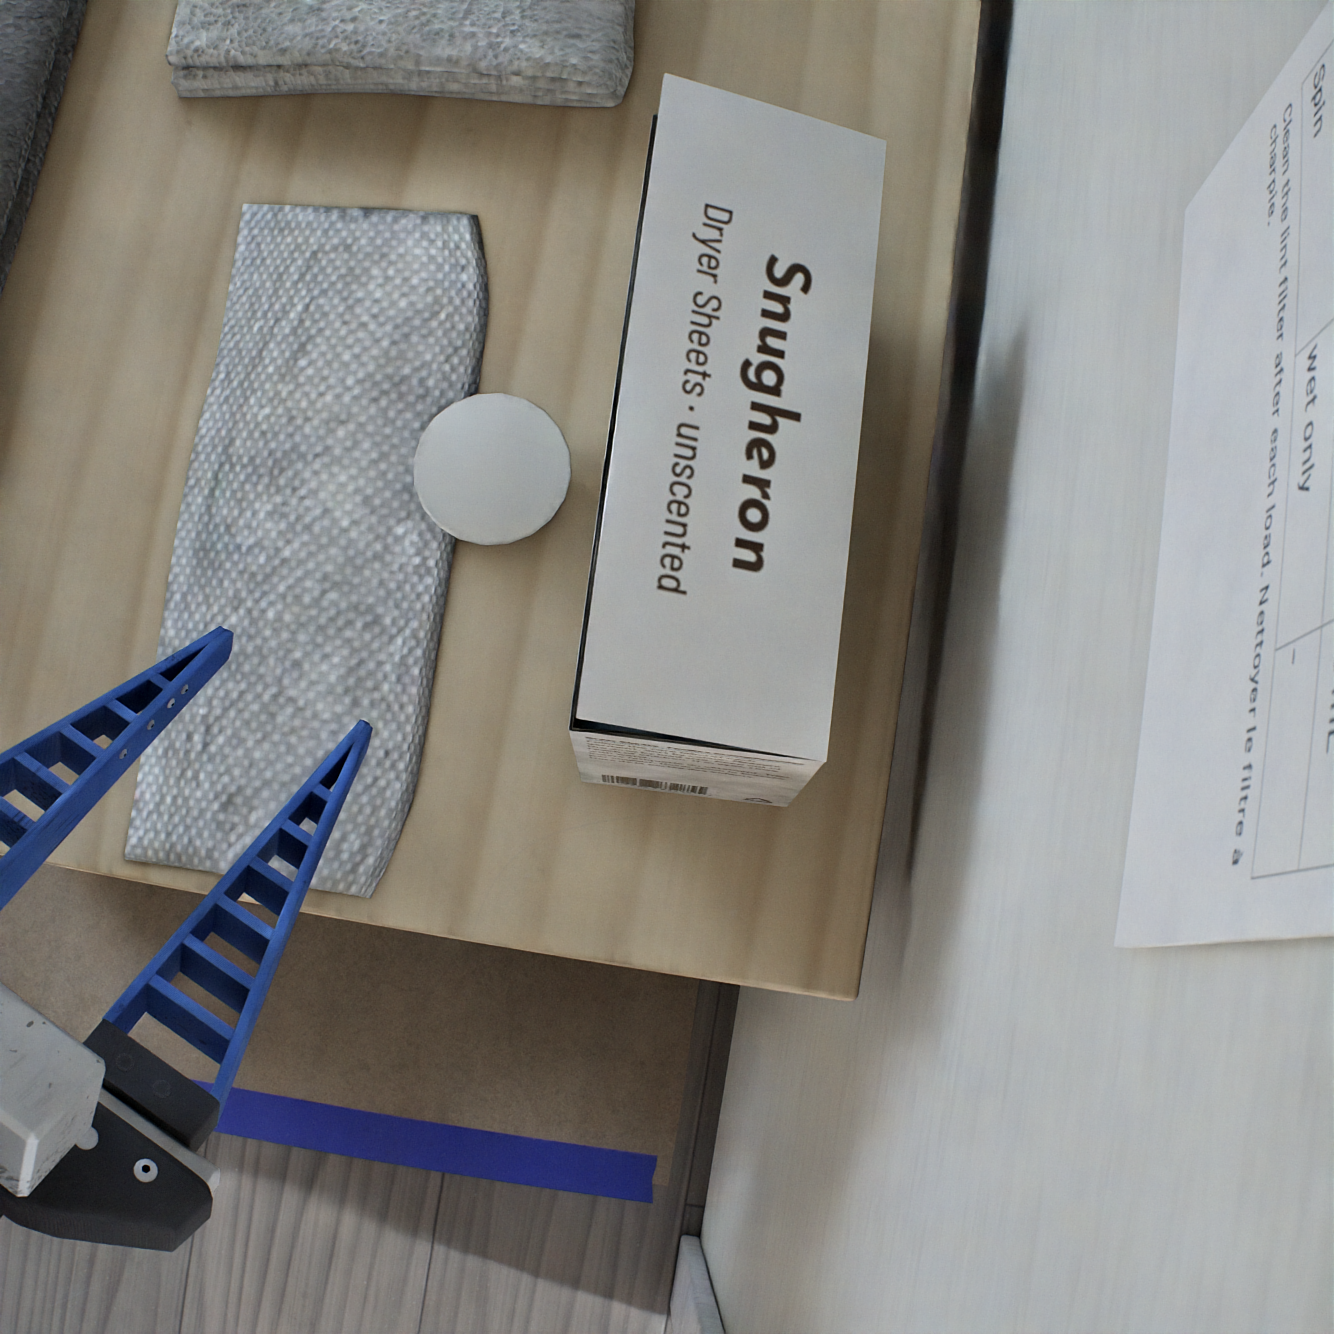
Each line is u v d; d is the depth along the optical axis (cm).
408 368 54.7
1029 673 40.0
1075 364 39.7
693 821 52.6
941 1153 40.7
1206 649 25.4
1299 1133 19.0
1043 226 46.6
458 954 130.8
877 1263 46.8
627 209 55.9
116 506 54.0
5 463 54.2
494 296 55.3
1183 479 28.0
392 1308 126.3
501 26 54.5
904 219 56.0
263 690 52.8
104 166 56.0
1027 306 47.6
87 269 55.3
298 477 54.0
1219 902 22.9
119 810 52.4
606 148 56.2
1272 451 23.4
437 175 56.0
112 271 55.3
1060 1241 28.5
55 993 129.7
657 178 42.6
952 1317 35.8
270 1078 129.0
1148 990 26.3
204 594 53.3
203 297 55.2
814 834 52.5
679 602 41.4
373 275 55.2
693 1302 99.9
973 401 55.8
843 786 52.8
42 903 130.9
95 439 54.3
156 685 45.5
